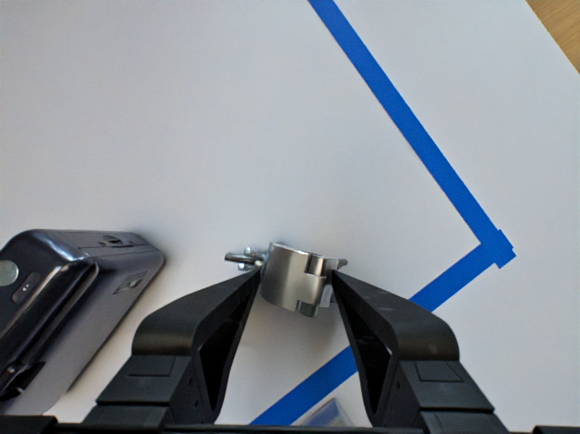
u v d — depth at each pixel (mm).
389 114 181
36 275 90
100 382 152
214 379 87
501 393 170
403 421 60
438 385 57
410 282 172
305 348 163
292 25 181
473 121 186
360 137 178
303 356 162
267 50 178
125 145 165
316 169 174
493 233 179
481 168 183
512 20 196
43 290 90
